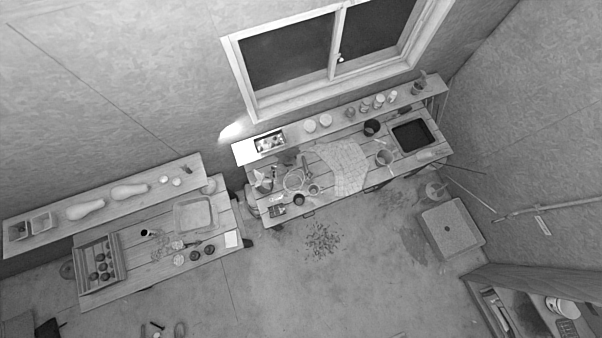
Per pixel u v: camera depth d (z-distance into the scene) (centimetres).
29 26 76.2
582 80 149.4
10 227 158.4
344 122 197.6
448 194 306.4
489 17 169.7
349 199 303.2
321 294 269.7
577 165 167.4
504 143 212.3
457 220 292.3
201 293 268.8
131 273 203.4
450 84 241.7
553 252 205.4
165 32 94.0
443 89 208.4
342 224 293.6
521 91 184.4
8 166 124.9
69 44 85.1
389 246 286.2
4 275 261.2
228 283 272.2
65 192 165.1
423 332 259.3
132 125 132.2
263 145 190.3
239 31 105.6
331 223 293.8
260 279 273.8
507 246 249.1
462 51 199.5
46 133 115.4
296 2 103.6
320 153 227.4
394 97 196.9
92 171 155.5
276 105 178.5
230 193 264.6
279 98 176.7
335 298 268.6
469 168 260.2
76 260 196.1
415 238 289.3
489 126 220.2
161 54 101.5
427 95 206.4
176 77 114.8
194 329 258.0
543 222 203.8
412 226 293.6
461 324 261.9
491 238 265.9
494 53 193.3
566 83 157.2
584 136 158.1
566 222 187.2
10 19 72.7
